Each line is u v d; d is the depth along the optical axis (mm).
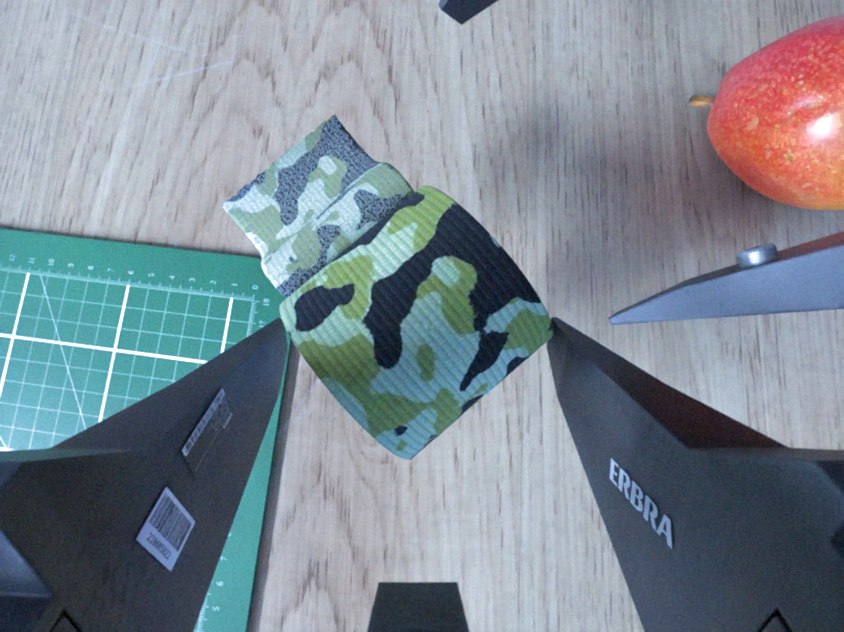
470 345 103
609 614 185
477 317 102
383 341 100
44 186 222
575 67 222
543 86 221
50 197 221
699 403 84
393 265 105
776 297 74
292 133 221
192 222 216
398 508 194
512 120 219
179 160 221
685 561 74
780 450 66
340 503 195
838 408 194
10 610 53
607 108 218
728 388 197
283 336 125
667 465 77
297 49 228
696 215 209
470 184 215
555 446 196
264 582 191
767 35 221
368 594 189
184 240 215
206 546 90
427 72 224
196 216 217
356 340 101
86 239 213
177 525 80
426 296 101
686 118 216
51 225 218
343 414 201
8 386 204
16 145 225
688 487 72
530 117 219
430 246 104
